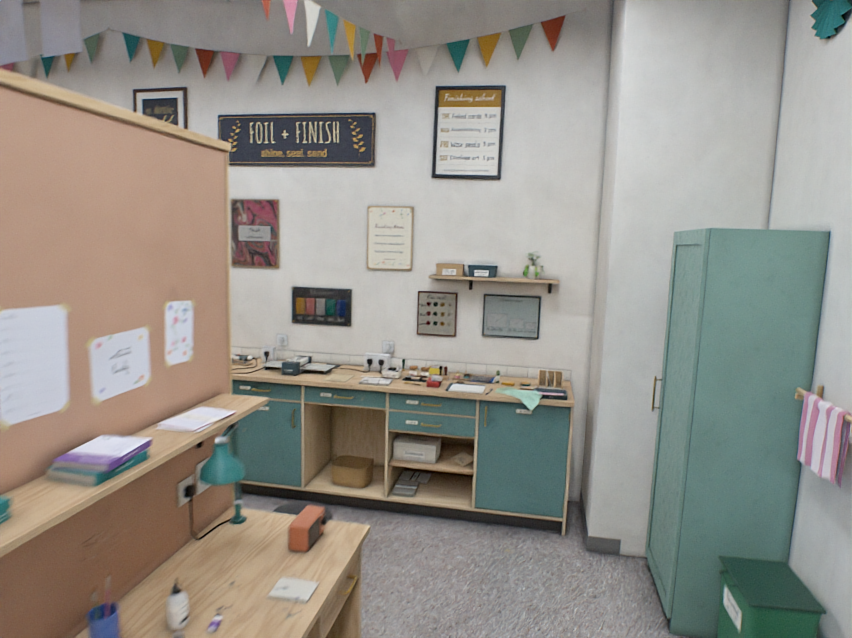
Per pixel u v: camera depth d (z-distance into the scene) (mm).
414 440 3945
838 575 2153
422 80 3994
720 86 3007
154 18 4329
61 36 2479
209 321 2105
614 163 3233
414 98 4021
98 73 4482
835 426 2059
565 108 3831
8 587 1320
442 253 4123
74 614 1526
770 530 2577
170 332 1880
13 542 1103
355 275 4274
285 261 4370
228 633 1569
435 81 3977
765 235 2427
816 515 2354
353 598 2222
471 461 3859
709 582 2662
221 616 1640
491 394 3628
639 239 3188
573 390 4063
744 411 2535
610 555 3430
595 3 3710
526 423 3607
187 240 1945
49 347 1406
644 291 3218
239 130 4288
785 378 2483
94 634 1464
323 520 2107
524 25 3814
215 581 1809
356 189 4188
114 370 1634
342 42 4070
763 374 2499
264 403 2140
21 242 1312
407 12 3954
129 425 1709
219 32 4241
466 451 4111
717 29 2975
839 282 2283
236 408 2018
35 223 1346
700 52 3005
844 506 2147
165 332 1855
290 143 4222
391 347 4281
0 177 1249
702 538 2642
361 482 3986
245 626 1601
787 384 2485
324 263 4310
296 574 1864
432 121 4017
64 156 1417
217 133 4347
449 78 3956
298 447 3945
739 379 2522
